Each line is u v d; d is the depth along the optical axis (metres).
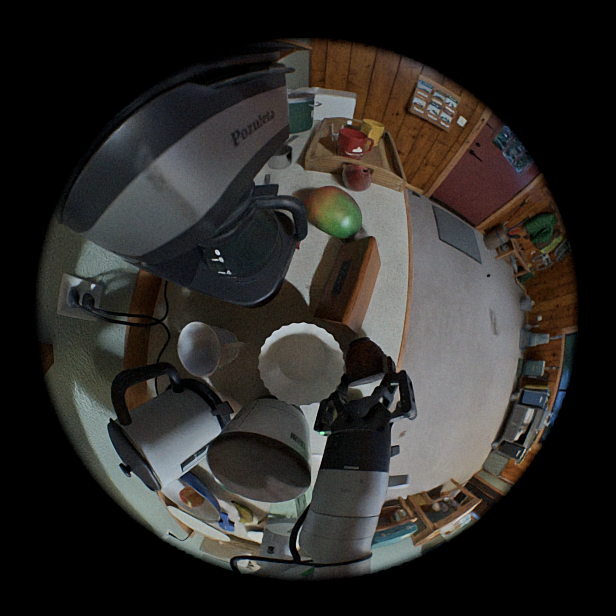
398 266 0.324
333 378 0.222
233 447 0.128
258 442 0.131
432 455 0.995
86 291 0.108
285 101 0.061
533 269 0.941
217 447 0.127
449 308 1.223
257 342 0.302
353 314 0.238
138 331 0.260
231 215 0.143
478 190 0.852
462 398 1.089
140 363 0.265
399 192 0.359
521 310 1.209
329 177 0.361
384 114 0.634
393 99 0.424
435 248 1.309
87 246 0.090
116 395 0.092
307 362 0.263
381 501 0.068
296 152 0.381
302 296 0.314
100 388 0.130
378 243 0.331
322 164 0.335
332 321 0.251
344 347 0.301
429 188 1.273
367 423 0.154
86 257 0.094
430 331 1.195
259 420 0.172
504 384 1.066
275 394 0.204
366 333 0.305
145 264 0.153
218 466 0.122
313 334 0.249
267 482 0.122
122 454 0.056
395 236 0.335
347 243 0.299
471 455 0.913
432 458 0.986
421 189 1.356
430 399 1.107
